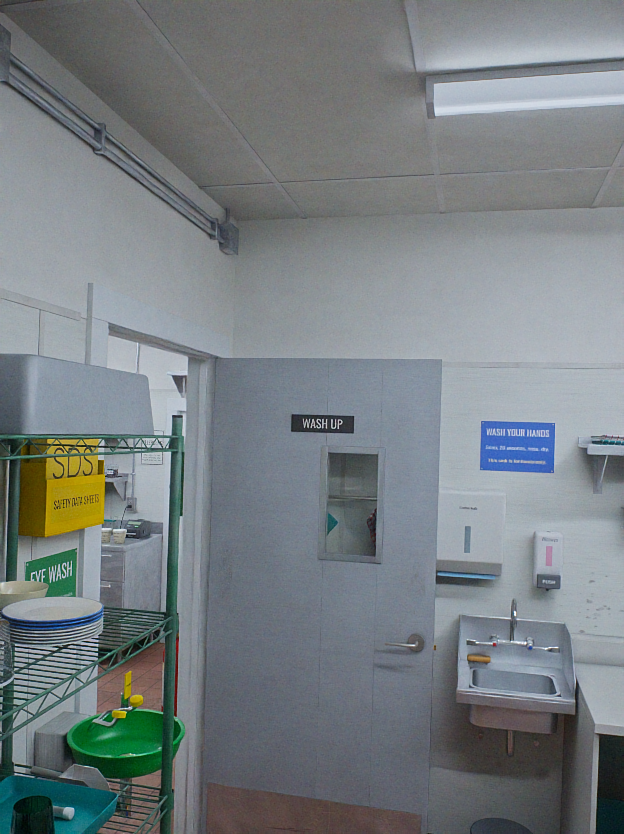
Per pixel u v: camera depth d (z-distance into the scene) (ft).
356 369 9.347
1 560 5.490
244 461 9.677
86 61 6.008
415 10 5.125
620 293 9.335
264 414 9.624
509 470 9.607
